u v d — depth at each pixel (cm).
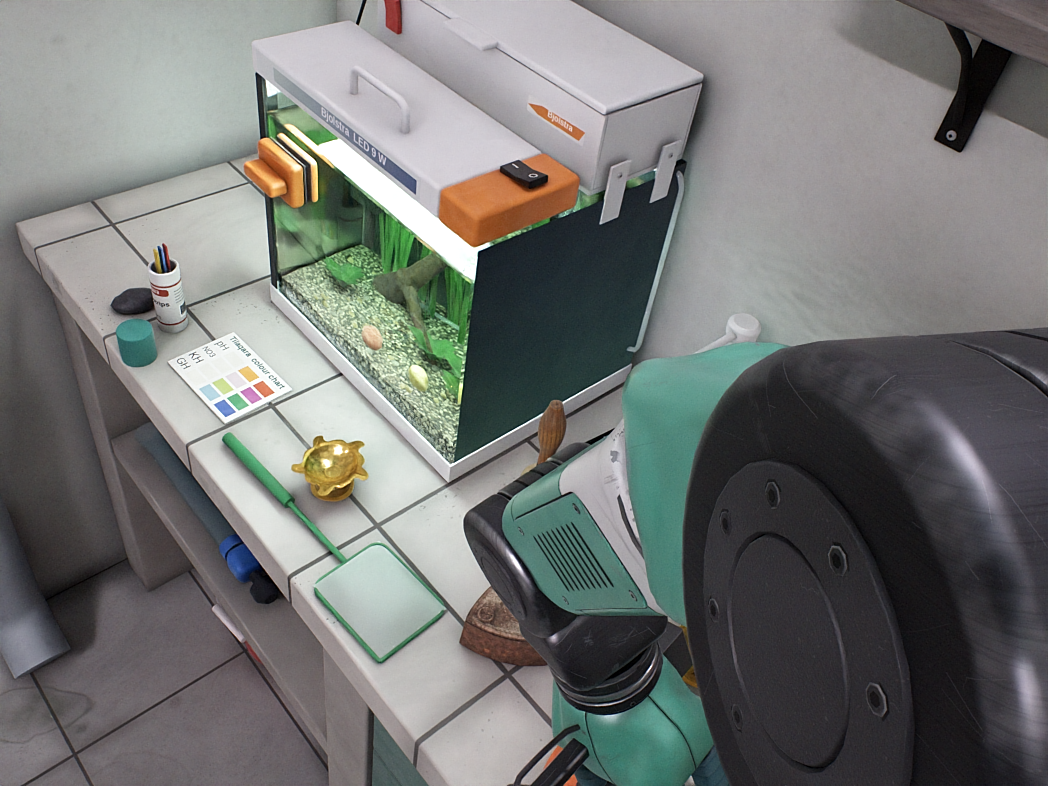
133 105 122.2
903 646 12.3
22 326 130.6
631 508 25.5
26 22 107.5
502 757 76.5
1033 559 11.0
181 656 161.6
